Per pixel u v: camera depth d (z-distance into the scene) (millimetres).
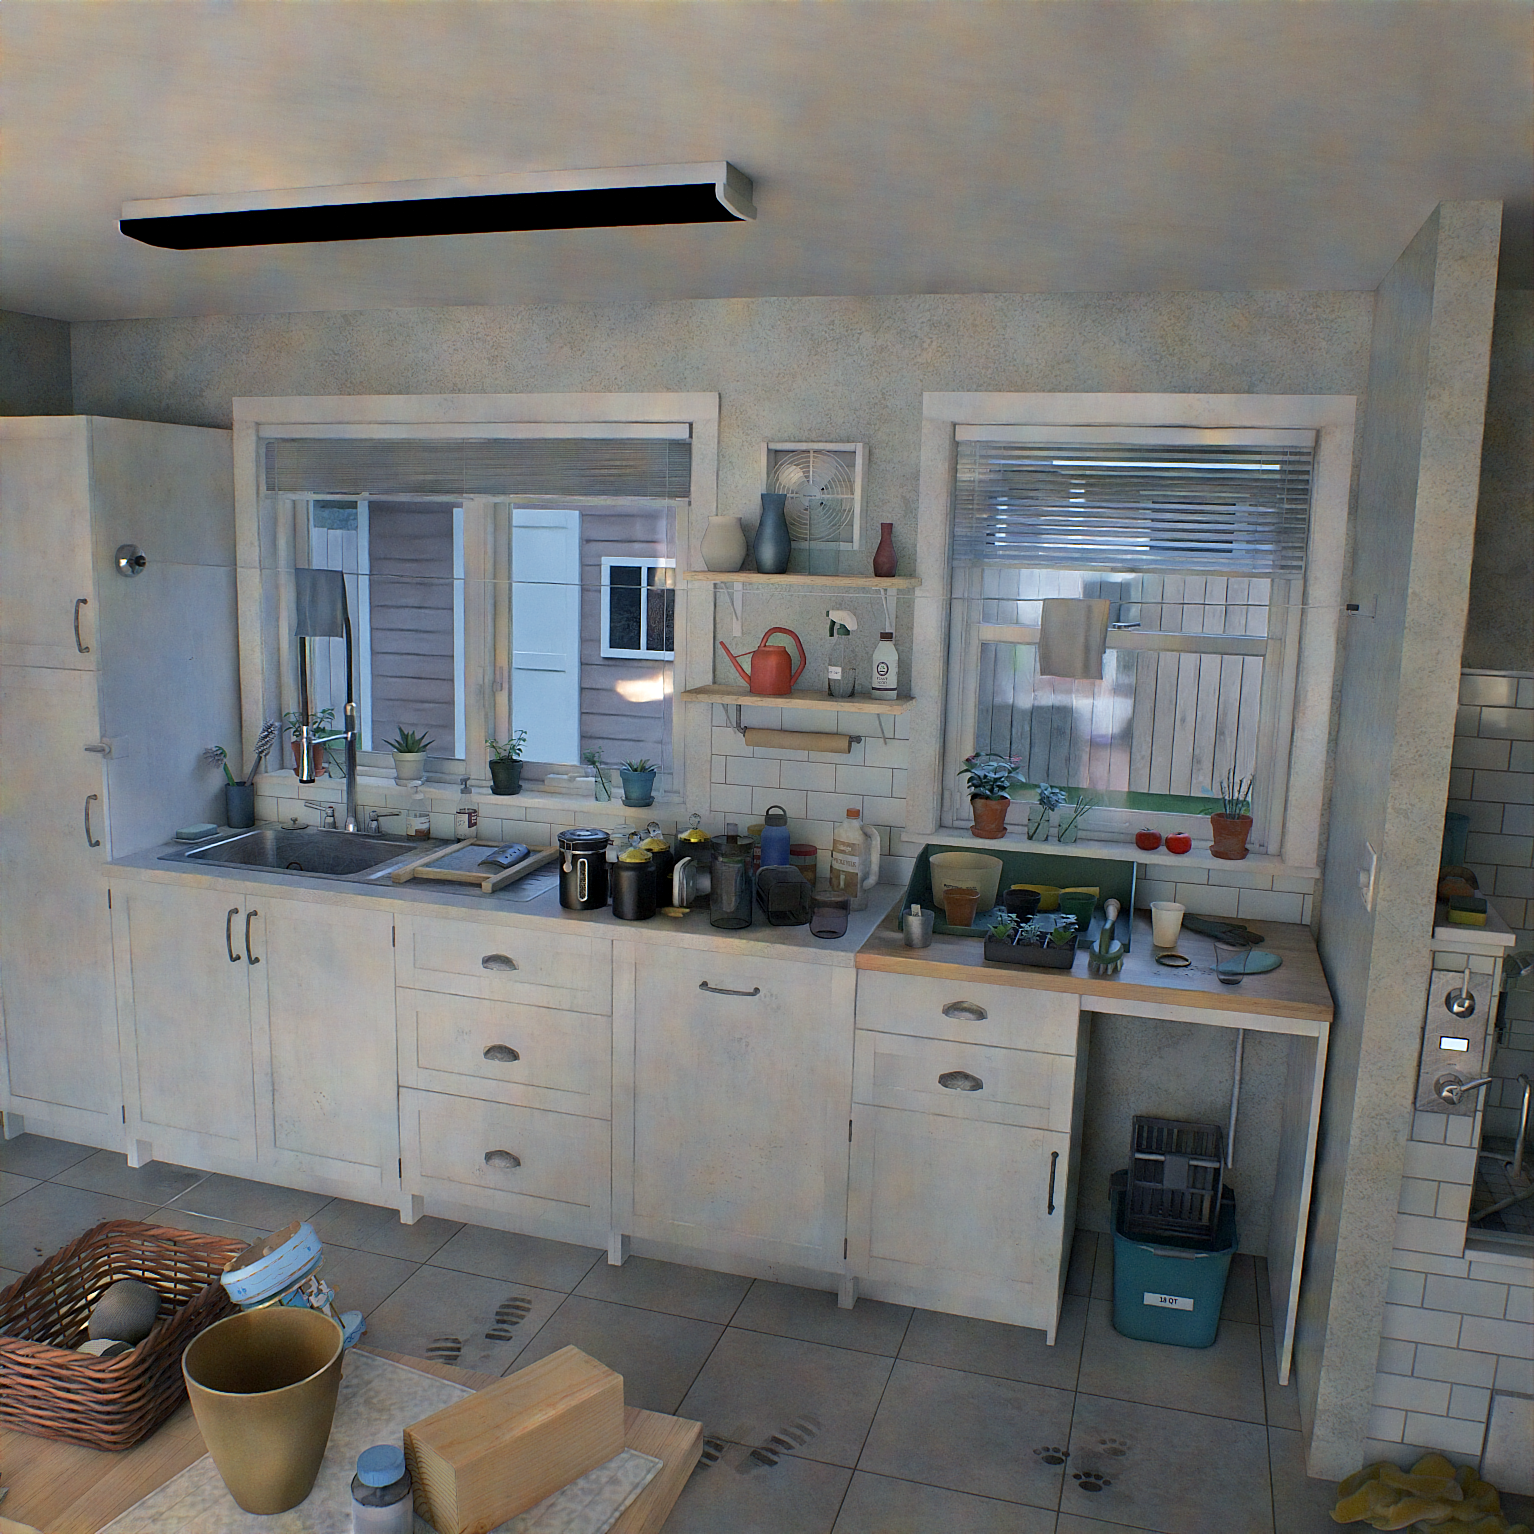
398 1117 3565
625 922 3287
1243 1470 2726
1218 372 3282
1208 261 2914
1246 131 1968
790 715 3716
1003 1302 3241
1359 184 2229
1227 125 1943
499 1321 3198
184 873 3613
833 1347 3135
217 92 1901
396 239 2919
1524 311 3069
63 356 4201
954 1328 3222
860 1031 3155
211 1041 3717
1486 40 1556
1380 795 2567
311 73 1817
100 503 3595
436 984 3468
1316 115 1876
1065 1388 2995
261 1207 3690
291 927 3581
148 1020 3771
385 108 1975
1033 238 2755
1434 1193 2603
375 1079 3576
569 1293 3330
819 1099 3219
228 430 4062
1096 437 3378
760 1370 3039
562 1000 3369
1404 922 2500
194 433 3922
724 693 3569
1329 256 2806
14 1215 3583
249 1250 1507
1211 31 1579
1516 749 3201
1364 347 3180
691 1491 2638
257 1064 3673
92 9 1577
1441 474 2370
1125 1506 2618
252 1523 1274
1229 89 1784
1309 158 2092
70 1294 1542
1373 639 2815
